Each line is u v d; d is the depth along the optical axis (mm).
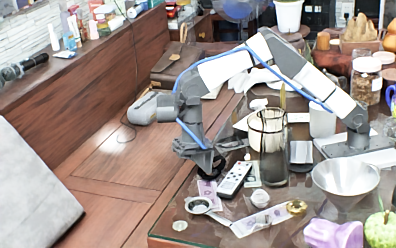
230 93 2284
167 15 2688
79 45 2013
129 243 1452
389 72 1745
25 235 1319
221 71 1253
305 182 1363
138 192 1672
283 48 1219
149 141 1968
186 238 1209
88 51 1965
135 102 2125
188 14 2758
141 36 2351
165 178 1731
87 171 1817
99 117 2091
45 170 1470
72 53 1924
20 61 1937
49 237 1391
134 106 2076
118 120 2152
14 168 1375
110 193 1682
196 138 1299
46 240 1379
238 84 2296
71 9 2076
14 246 1290
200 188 1384
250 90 1913
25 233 1320
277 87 1874
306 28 2748
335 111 1339
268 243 1166
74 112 1926
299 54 1256
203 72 1246
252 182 1386
